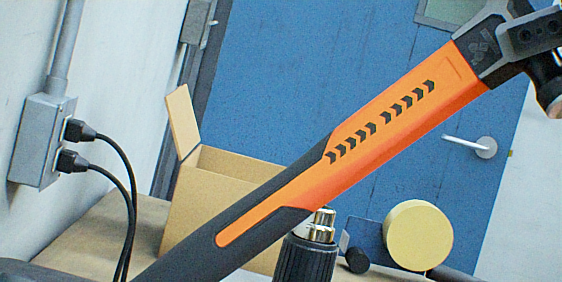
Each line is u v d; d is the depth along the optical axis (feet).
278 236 2.627
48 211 6.360
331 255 4.408
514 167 13.605
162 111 9.914
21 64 4.987
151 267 2.683
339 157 2.564
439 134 13.105
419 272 7.770
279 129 13.322
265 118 13.329
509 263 13.741
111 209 7.513
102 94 7.005
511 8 2.487
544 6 12.829
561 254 13.698
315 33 13.165
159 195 13.670
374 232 7.696
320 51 13.178
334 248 4.428
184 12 9.618
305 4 13.147
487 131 13.037
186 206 6.640
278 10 13.191
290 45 13.213
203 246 2.635
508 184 13.632
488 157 13.038
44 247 6.514
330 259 4.410
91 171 7.333
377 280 7.519
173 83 10.137
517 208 13.660
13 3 4.621
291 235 4.414
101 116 7.166
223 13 13.429
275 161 13.364
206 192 6.625
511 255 13.729
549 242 13.688
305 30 13.176
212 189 6.621
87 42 6.188
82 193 7.228
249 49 13.274
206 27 9.716
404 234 7.545
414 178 13.188
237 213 2.620
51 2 5.210
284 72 13.251
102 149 7.513
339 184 2.571
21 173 5.237
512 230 13.693
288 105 13.282
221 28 13.451
